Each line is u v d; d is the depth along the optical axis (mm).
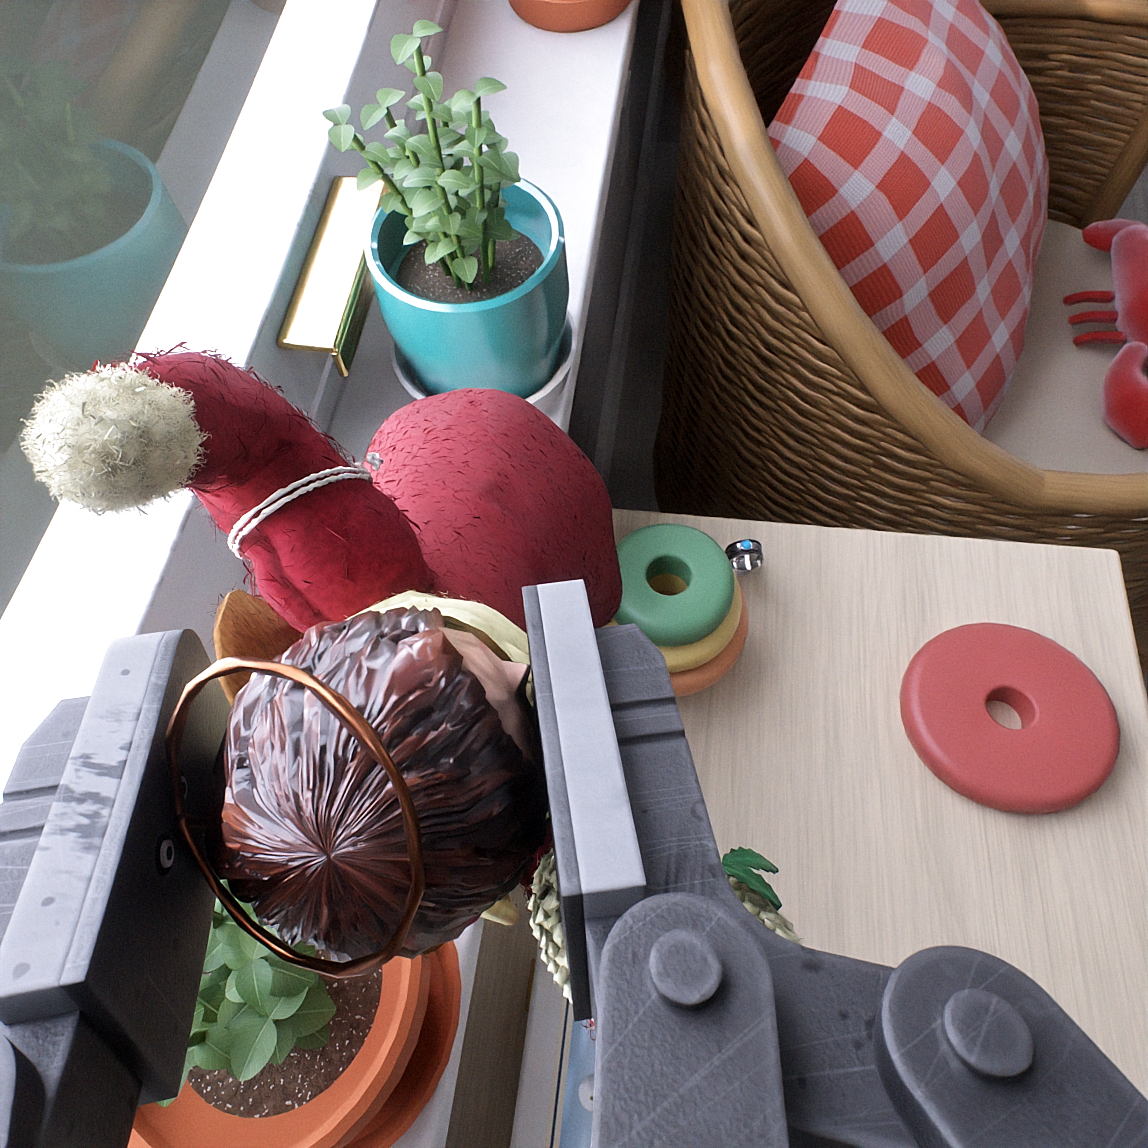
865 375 606
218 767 95
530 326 388
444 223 347
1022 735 501
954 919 478
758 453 765
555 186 523
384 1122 300
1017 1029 63
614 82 564
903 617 560
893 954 471
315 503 120
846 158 676
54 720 94
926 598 565
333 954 87
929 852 493
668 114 1805
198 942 93
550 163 532
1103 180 1010
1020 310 805
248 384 116
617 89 562
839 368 632
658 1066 64
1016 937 473
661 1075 63
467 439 197
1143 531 681
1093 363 905
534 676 90
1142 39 908
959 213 720
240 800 85
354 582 120
